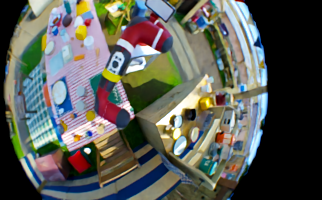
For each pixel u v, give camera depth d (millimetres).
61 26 652
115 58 355
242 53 1529
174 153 695
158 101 1442
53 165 613
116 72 370
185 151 775
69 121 606
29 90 862
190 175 418
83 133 633
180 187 484
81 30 630
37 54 1007
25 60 797
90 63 728
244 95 456
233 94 680
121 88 782
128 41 355
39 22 971
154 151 1082
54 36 616
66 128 569
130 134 1461
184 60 2080
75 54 691
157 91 1713
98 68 744
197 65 2261
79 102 570
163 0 471
